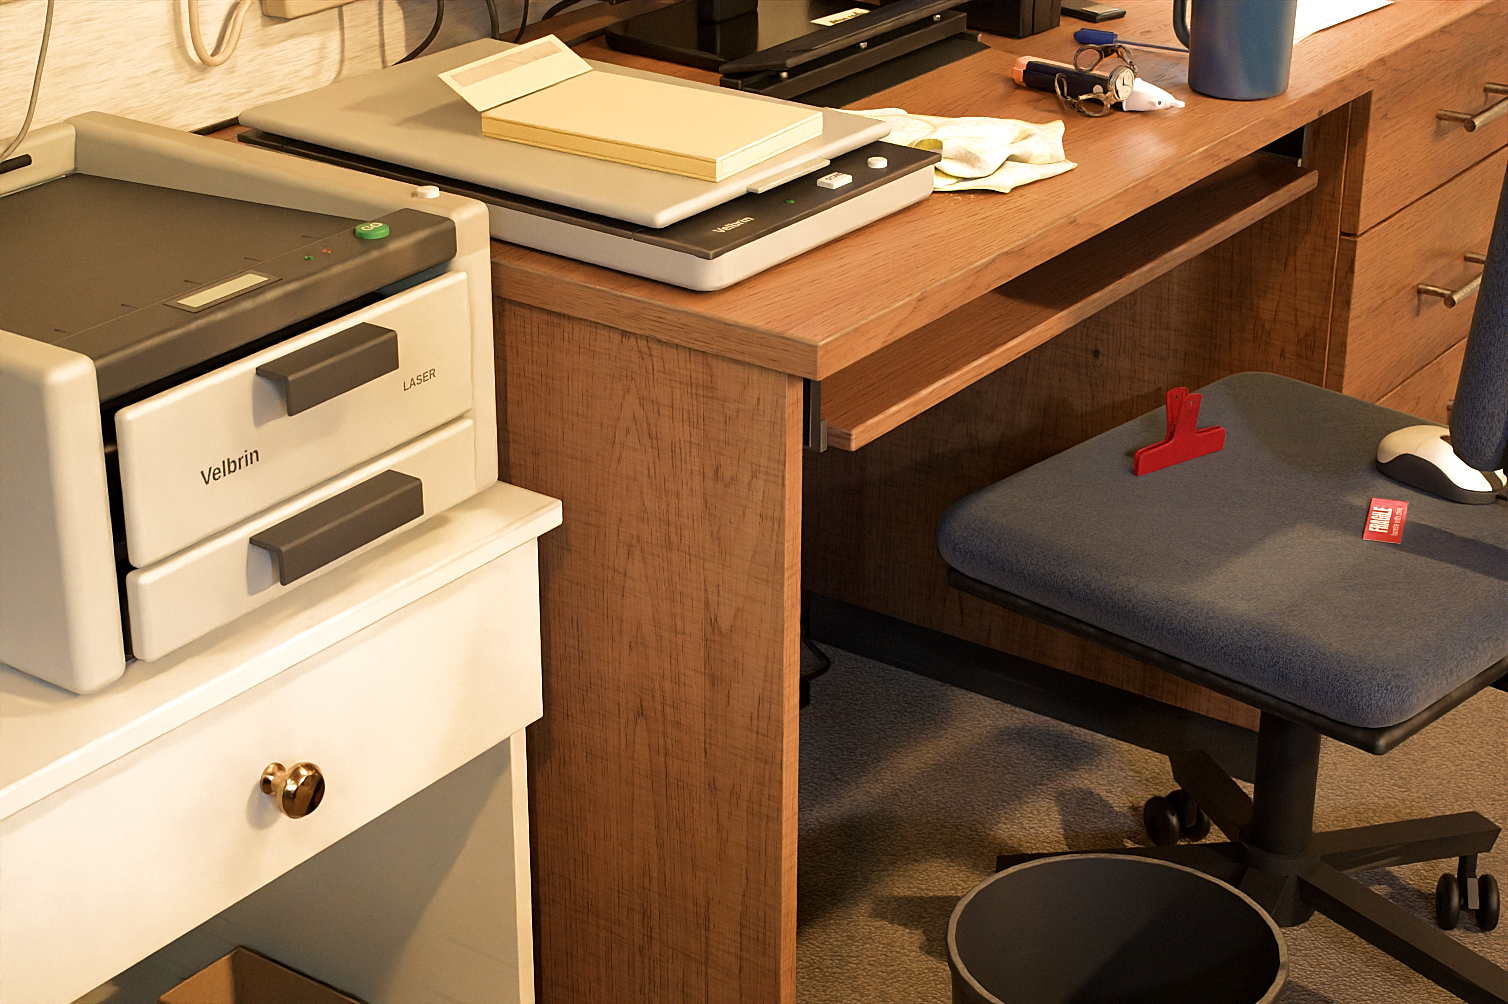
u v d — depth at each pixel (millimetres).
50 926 1494
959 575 2141
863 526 2799
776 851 1808
